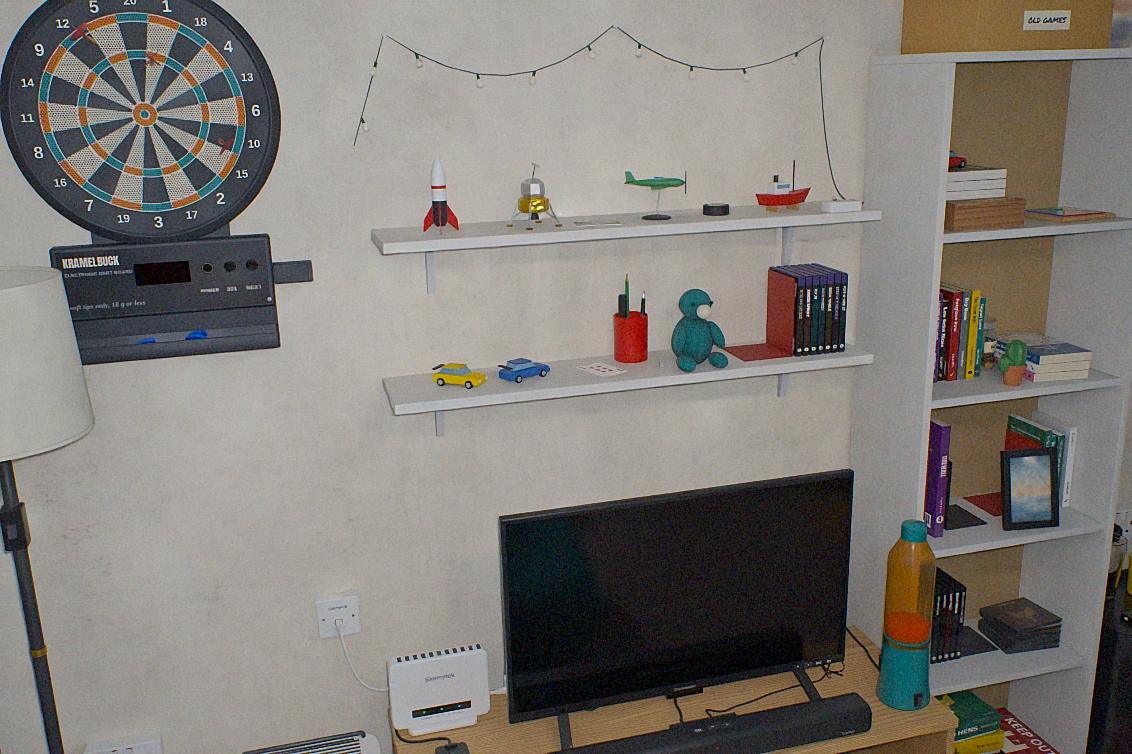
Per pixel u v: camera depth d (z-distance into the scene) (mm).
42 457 1993
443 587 2292
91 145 1849
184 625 2153
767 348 2271
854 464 2457
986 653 2528
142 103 1855
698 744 1980
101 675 2132
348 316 2085
